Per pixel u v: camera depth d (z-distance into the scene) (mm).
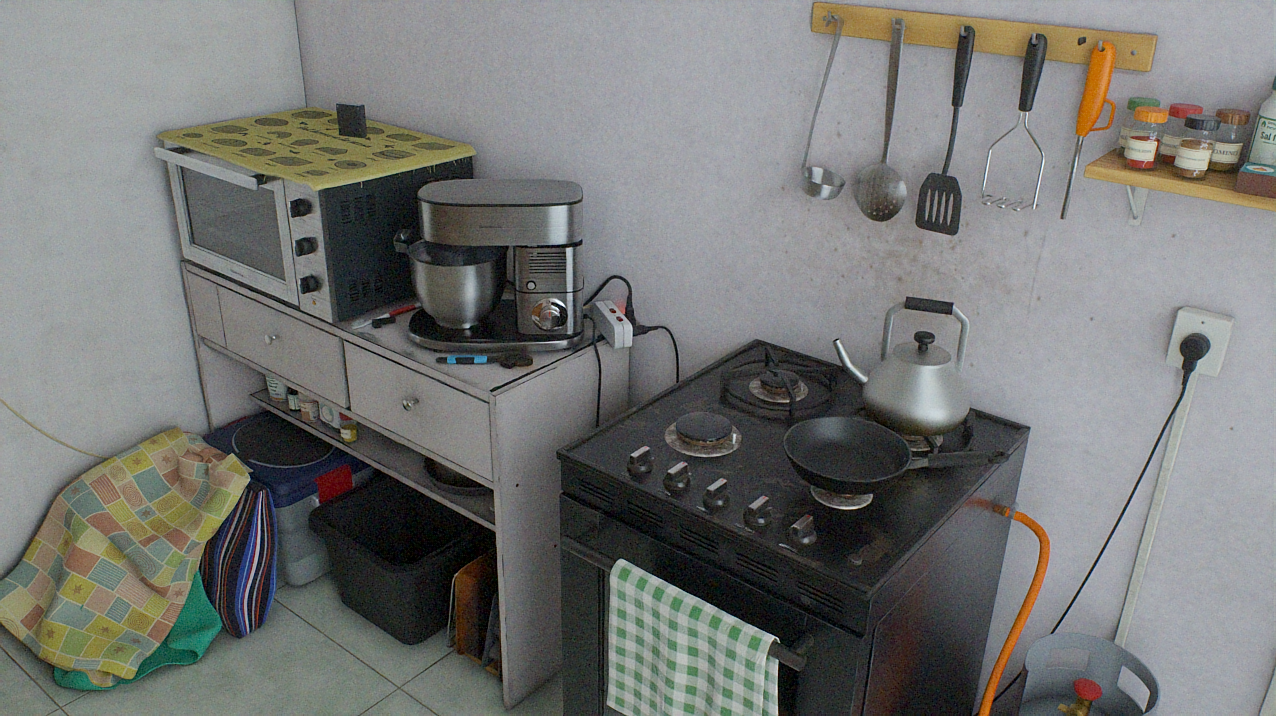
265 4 2665
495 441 2049
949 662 1791
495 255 2267
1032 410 1782
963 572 1697
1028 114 1581
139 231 2575
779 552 1436
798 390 1887
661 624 1546
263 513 2490
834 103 1833
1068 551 1824
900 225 1829
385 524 2765
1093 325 1668
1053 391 1747
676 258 2178
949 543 1586
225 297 2563
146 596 2512
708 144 2033
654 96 2078
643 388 2365
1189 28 1451
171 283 2680
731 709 1505
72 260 2467
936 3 1662
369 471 3023
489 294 2157
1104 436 1716
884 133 1753
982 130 1683
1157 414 1649
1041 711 1752
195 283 2641
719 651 1485
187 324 2747
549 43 2211
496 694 2392
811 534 1463
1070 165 1612
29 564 2511
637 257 2246
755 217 2018
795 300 2022
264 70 2714
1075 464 1764
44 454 2546
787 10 1832
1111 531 1715
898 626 1502
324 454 2691
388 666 2468
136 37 2438
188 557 2506
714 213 2078
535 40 2233
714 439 1685
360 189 2225
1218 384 1577
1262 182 1325
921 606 1564
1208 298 1547
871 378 1715
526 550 2221
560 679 2439
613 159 2200
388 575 2381
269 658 2486
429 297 2141
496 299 2190
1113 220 1597
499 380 2068
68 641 2378
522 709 2351
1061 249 1662
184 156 2360
